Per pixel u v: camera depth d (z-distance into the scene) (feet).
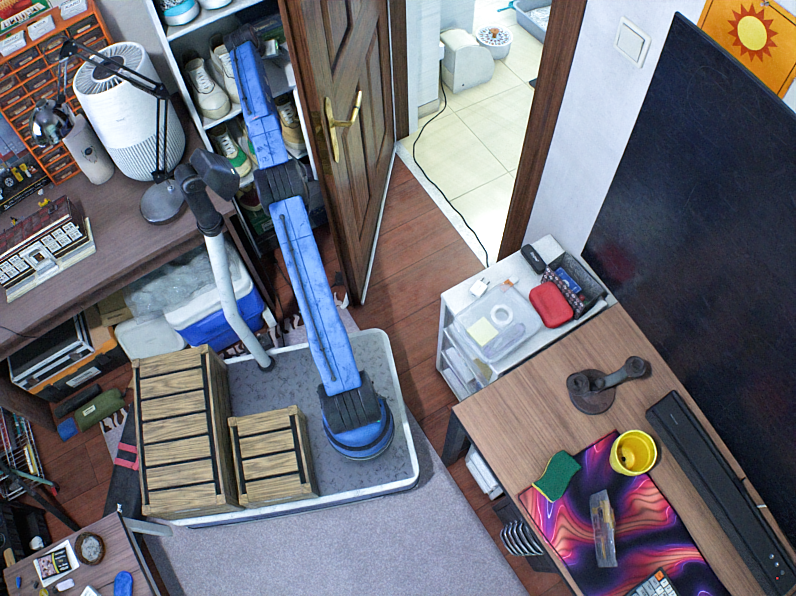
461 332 5.557
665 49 2.627
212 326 6.259
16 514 5.665
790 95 2.360
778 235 2.545
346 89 4.922
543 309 4.760
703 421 4.190
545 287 4.856
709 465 3.818
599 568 3.702
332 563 5.843
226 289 4.340
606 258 4.333
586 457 4.098
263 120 4.263
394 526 6.035
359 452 5.055
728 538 3.731
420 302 7.329
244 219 7.376
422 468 6.337
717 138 2.634
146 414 5.121
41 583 4.418
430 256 7.640
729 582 3.565
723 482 3.748
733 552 3.674
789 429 3.081
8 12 4.020
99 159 5.103
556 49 3.894
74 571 4.498
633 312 4.347
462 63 8.511
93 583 4.455
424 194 8.116
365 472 5.465
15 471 5.304
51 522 5.956
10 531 5.115
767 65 2.378
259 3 5.573
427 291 7.400
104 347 6.406
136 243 5.002
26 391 6.172
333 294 7.405
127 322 6.526
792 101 2.367
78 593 4.398
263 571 5.790
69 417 6.626
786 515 3.430
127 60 4.362
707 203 2.964
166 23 4.343
